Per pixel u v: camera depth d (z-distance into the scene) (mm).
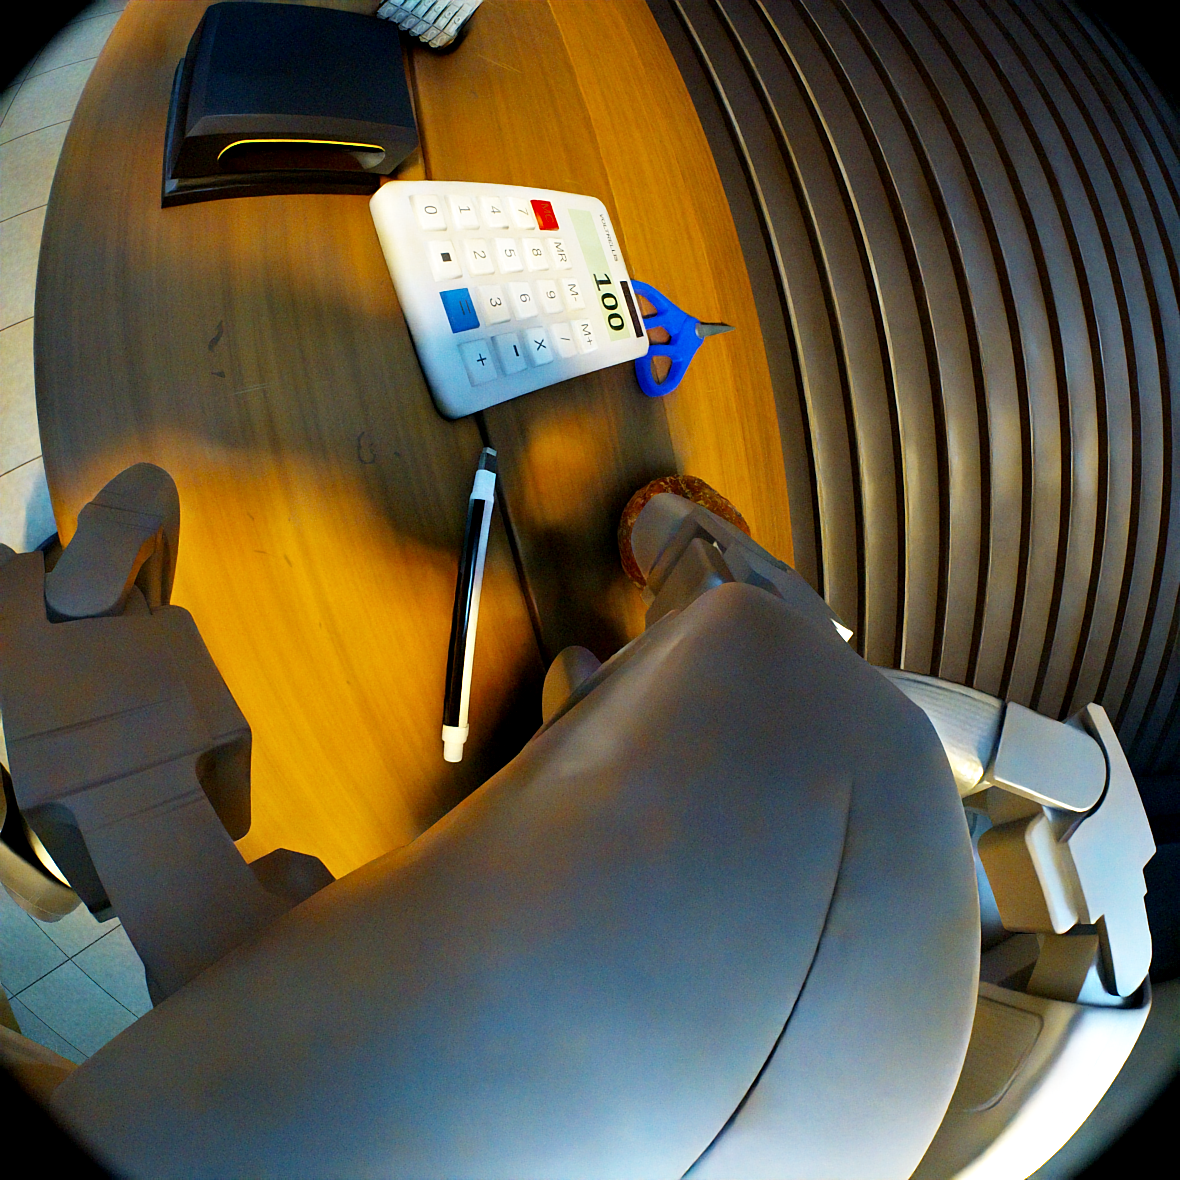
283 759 119
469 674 169
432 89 133
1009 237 335
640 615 283
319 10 51
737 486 416
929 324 460
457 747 166
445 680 171
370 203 125
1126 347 282
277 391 115
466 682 168
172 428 90
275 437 117
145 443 84
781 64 370
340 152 90
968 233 371
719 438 382
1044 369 387
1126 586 385
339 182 109
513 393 177
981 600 552
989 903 75
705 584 72
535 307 178
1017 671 546
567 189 216
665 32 411
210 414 99
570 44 204
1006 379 429
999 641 556
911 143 347
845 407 586
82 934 363
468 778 179
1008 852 52
